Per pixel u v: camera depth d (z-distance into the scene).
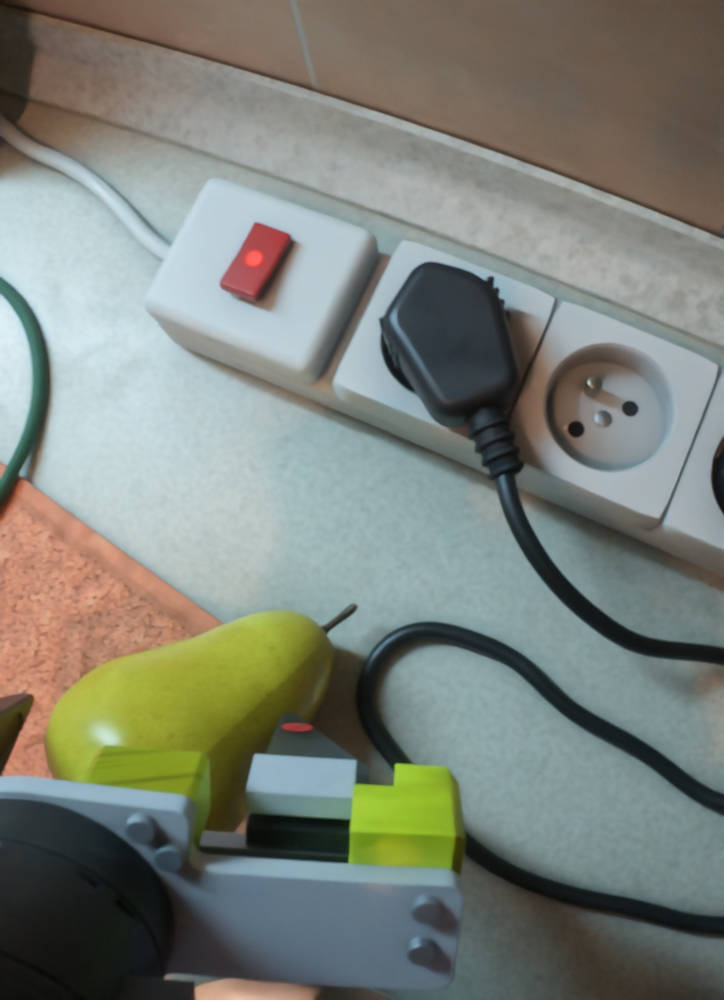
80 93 0.343
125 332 0.329
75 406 0.326
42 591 0.312
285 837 0.181
